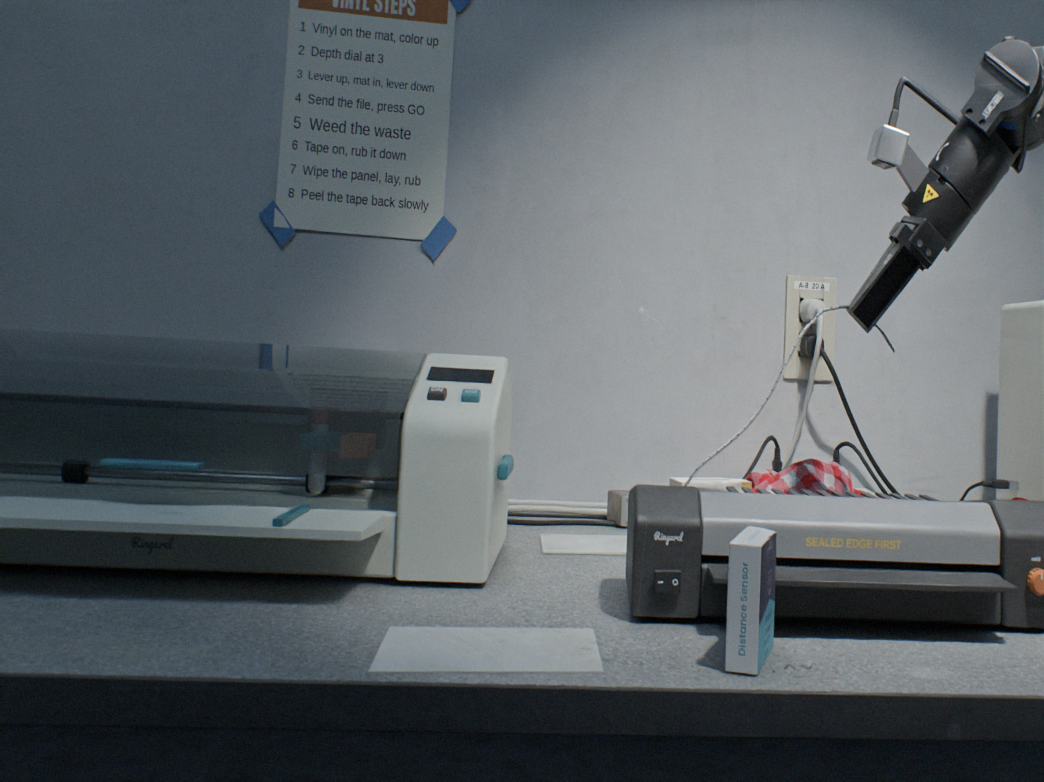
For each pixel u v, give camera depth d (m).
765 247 1.351
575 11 1.337
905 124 1.379
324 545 0.836
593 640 0.713
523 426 1.306
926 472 1.362
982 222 1.385
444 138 1.310
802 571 0.773
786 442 1.343
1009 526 0.807
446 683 0.610
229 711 0.593
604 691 0.617
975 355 1.376
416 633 0.706
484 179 1.314
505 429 0.960
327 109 1.296
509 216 1.316
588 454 1.314
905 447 1.360
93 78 1.267
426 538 0.840
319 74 1.296
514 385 1.307
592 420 1.316
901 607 0.790
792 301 1.347
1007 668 0.704
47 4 1.265
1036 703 0.646
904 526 0.800
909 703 0.637
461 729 0.607
